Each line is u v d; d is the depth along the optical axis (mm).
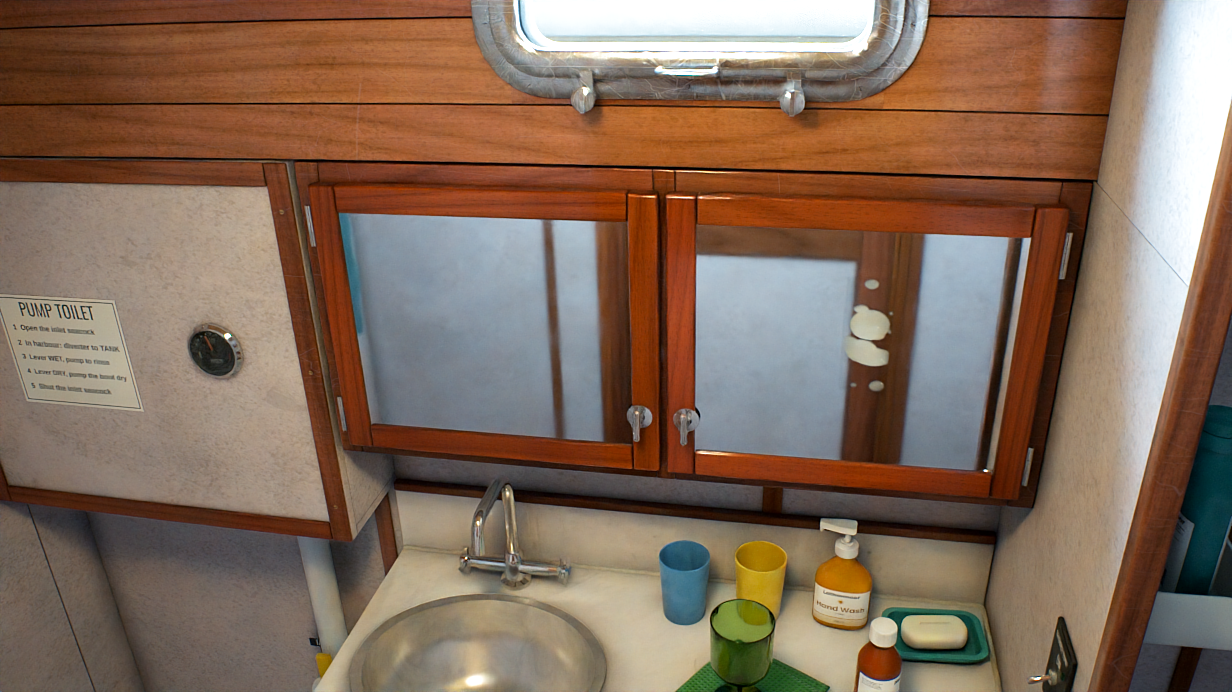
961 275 1043
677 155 1063
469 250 1148
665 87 1027
